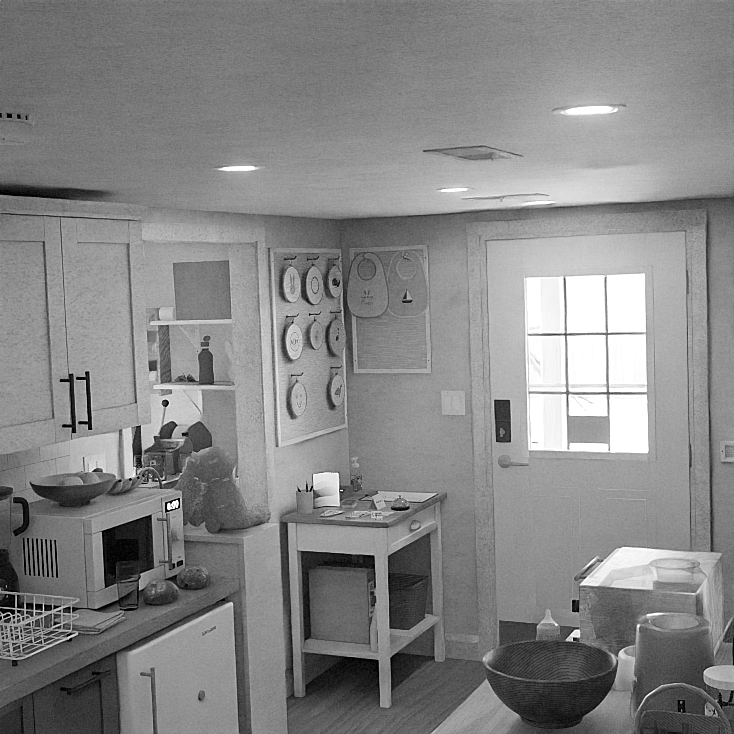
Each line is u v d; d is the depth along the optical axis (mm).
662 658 2280
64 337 3454
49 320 3395
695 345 5236
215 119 2125
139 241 3790
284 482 5359
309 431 5555
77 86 1726
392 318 5803
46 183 3288
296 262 5443
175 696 3444
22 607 3505
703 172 3726
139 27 1347
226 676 3699
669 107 2181
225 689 3693
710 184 4288
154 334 6366
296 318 5442
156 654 3359
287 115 2107
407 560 5884
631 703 2348
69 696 3086
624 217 5313
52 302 3407
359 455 5945
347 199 4399
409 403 5815
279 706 4027
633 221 5299
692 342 5253
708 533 5273
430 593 5849
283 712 4052
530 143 2707
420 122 2268
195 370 6289
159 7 1253
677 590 2735
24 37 1378
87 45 1436
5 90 1738
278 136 2408
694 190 4595
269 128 2277
